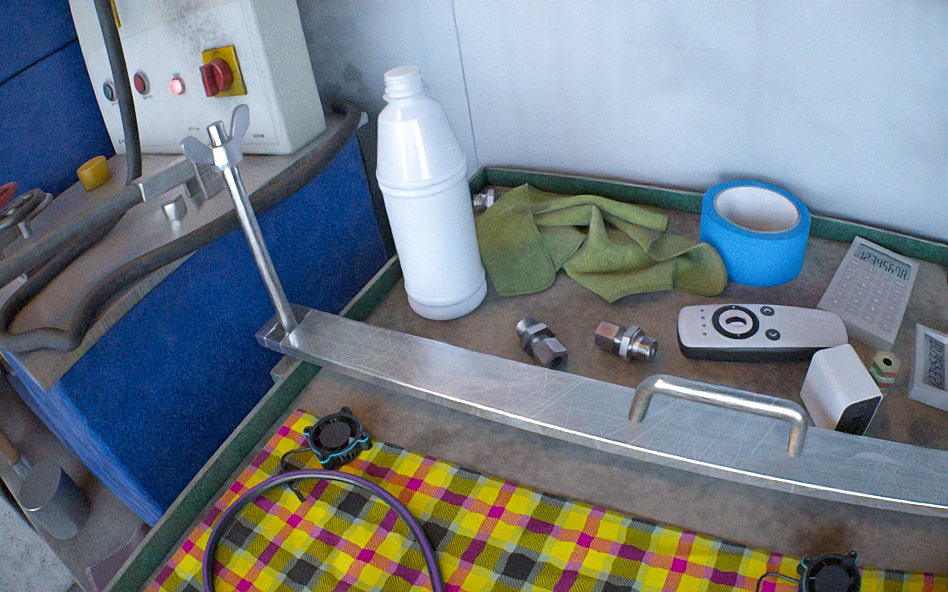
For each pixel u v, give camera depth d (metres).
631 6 0.472
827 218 0.473
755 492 0.302
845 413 0.288
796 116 0.458
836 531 0.265
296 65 0.486
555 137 0.602
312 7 0.626
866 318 0.375
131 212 0.489
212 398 0.472
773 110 0.467
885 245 0.452
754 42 0.436
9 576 0.809
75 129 0.635
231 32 0.444
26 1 0.486
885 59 0.374
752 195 0.487
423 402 0.404
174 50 0.490
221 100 0.505
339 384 0.429
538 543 0.304
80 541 0.664
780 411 0.266
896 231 0.463
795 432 0.269
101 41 0.537
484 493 0.337
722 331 0.384
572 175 0.592
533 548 0.302
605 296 0.455
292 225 0.531
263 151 0.523
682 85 0.499
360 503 0.341
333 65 0.671
